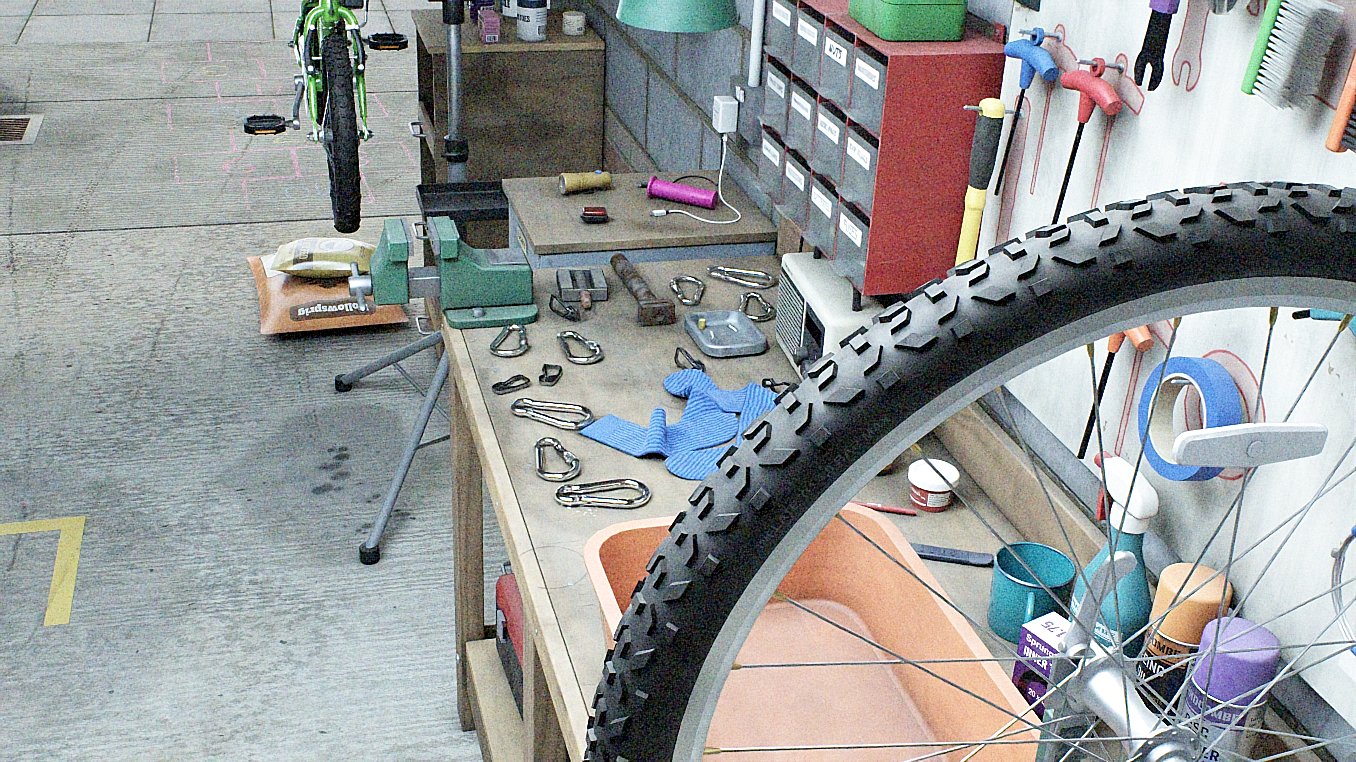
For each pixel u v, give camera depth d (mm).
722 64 2840
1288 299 731
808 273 2090
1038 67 1531
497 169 3851
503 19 3951
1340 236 708
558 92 3801
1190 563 1360
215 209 5157
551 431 1948
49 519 3341
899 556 1453
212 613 3052
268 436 3729
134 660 2903
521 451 1896
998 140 1641
